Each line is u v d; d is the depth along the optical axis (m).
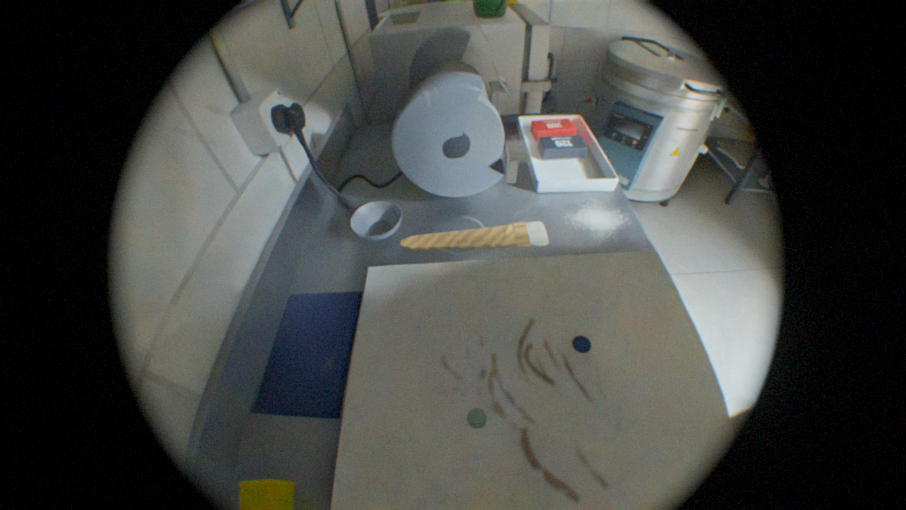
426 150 0.432
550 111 1.562
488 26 0.601
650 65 1.093
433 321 0.380
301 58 0.518
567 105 1.905
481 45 0.634
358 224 0.504
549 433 0.290
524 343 0.352
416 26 0.635
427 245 0.475
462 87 0.358
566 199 0.525
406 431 0.303
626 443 0.274
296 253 0.474
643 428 0.280
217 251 0.331
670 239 1.508
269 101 0.363
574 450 0.277
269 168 0.435
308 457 0.305
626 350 0.334
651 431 0.277
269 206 0.436
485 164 0.467
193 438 0.256
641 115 1.183
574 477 0.262
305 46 0.530
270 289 0.403
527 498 0.255
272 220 0.443
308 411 0.334
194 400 0.278
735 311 1.212
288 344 0.391
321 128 0.612
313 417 0.331
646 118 1.174
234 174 0.360
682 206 1.655
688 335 0.335
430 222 0.517
